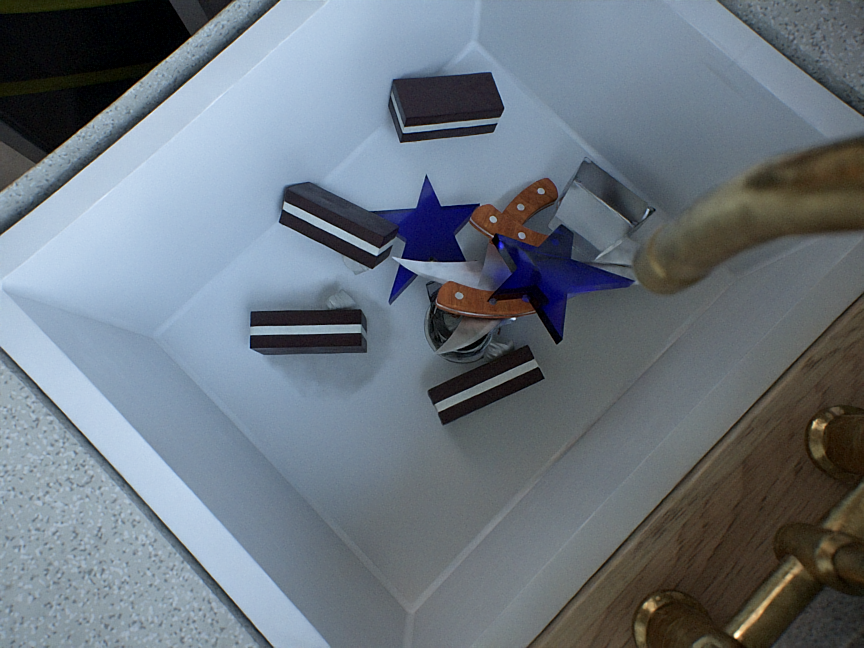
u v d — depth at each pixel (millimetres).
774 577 353
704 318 654
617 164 703
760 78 482
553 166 716
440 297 600
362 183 714
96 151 491
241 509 485
